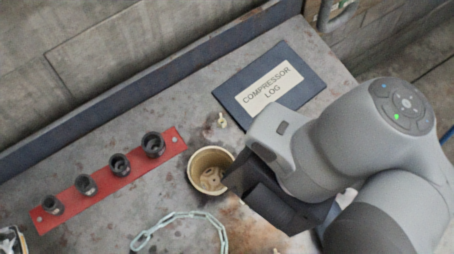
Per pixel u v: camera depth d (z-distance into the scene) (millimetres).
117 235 1000
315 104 1088
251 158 604
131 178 1036
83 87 1024
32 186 1048
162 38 1040
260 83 1098
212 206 1014
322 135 503
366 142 460
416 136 442
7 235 1009
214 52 1107
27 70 877
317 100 1091
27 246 998
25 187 1047
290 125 576
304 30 1160
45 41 840
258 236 986
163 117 1094
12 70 859
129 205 1023
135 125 1090
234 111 1076
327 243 462
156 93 1114
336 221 458
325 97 1093
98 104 1012
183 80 1126
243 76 1106
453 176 486
